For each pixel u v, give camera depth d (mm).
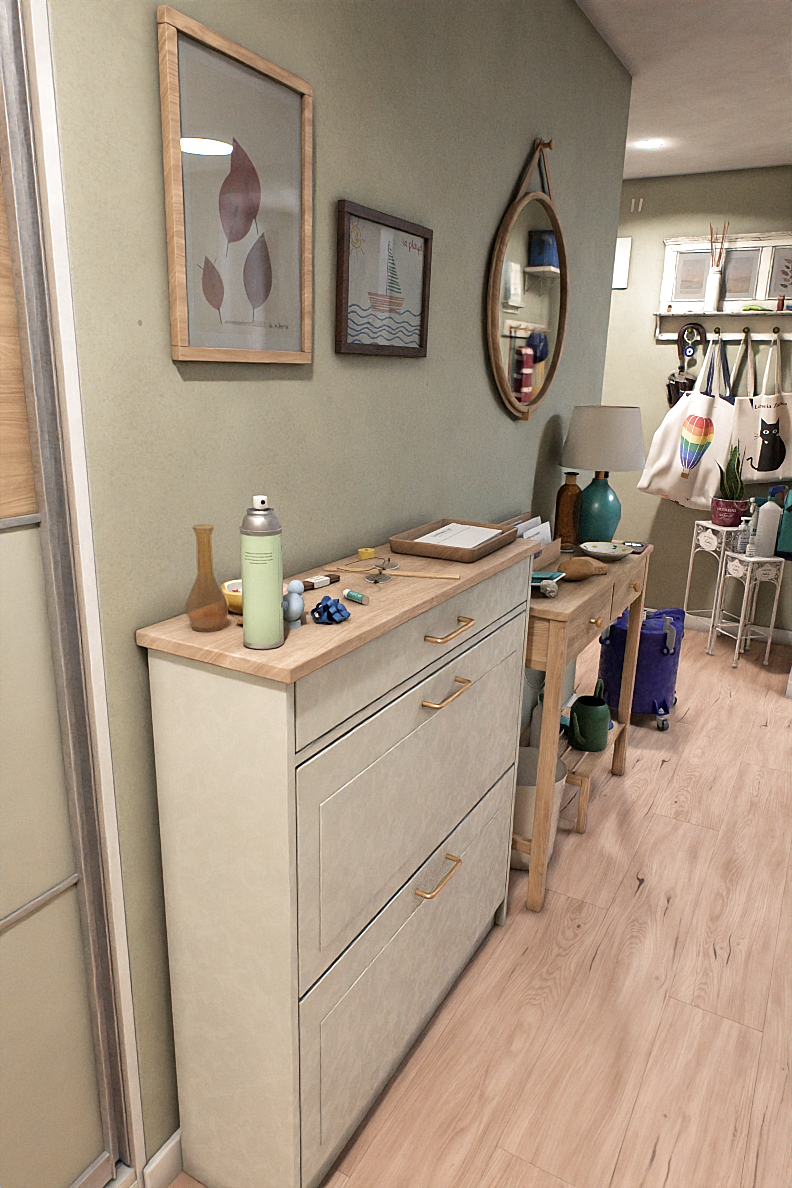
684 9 2085
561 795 2156
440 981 1623
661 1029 1660
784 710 3263
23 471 919
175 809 1128
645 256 3967
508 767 1788
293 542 1356
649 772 2729
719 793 2603
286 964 1088
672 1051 1607
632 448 2319
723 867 2212
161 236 1004
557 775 2243
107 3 885
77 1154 1178
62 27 844
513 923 1968
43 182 860
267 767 1016
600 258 2582
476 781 1611
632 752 2871
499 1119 1452
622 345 4121
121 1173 1257
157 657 1071
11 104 843
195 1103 1278
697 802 2545
